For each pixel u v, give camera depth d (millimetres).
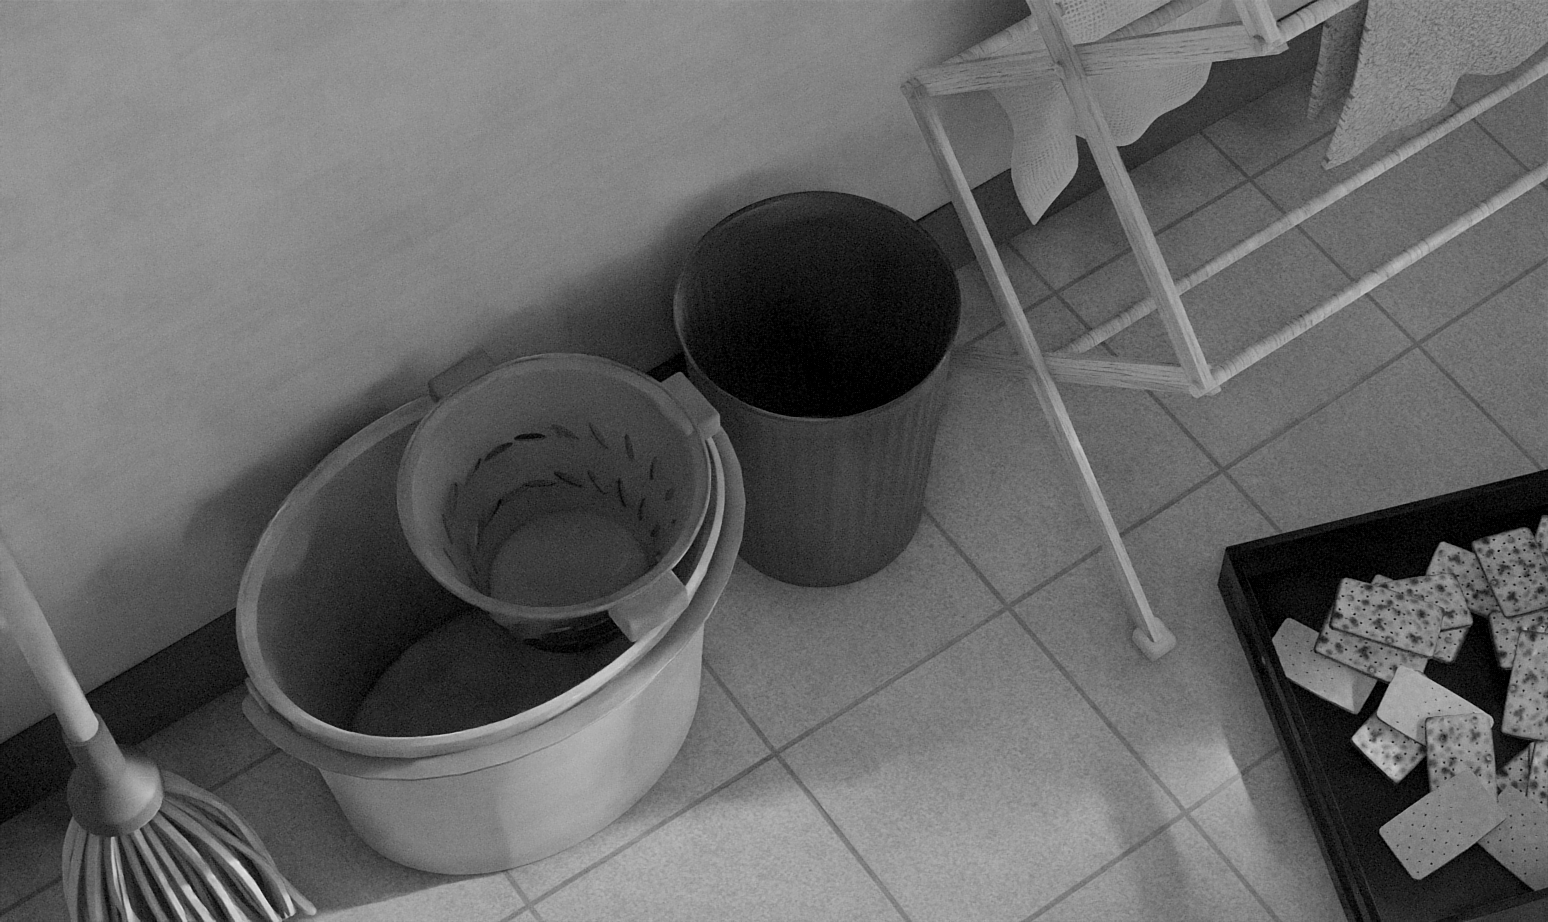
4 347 1636
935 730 2043
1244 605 2046
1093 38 2083
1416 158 2361
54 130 1528
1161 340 2249
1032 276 2290
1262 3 1479
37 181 1550
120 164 1585
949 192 1968
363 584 1987
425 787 1829
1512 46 1639
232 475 1882
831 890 1969
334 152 1700
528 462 1939
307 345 1828
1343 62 1609
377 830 1931
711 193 1994
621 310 2034
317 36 1612
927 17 1997
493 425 1906
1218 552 2129
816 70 1961
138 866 1782
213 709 2065
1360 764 2006
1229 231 2315
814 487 1970
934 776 2021
